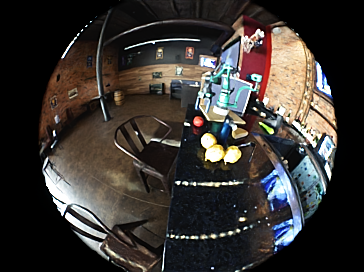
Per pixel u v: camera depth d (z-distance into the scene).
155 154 0.740
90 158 1.173
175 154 0.762
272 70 1.819
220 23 1.549
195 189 0.232
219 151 0.293
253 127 0.630
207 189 0.233
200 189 0.233
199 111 0.755
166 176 0.590
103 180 0.945
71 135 1.487
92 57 1.882
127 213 0.687
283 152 1.187
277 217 0.097
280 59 1.147
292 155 1.074
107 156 1.367
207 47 4.425
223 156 0.296
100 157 1.291
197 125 0.510
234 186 0.238
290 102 1.395
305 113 0.763
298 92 0.955
